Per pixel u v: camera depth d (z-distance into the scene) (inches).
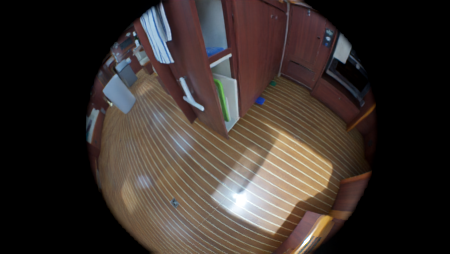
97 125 34.85
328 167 19.66
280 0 6.24
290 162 22.74
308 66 24.84
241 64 13.09
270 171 22.46
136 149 28.28
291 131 26.65
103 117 51.64
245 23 7.87
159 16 3.59
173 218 17.32
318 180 18.78
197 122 30.81
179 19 4.53
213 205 19.66
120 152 28.23
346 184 12.78
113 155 27.68
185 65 11.14
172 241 12.81
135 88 56.82
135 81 67.87
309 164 21.51
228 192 21.09
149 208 17.91
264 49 15.60
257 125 28.52
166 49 7.16
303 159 22.48
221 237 14.97
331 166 19.50
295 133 26.22
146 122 34.01
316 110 29.27
